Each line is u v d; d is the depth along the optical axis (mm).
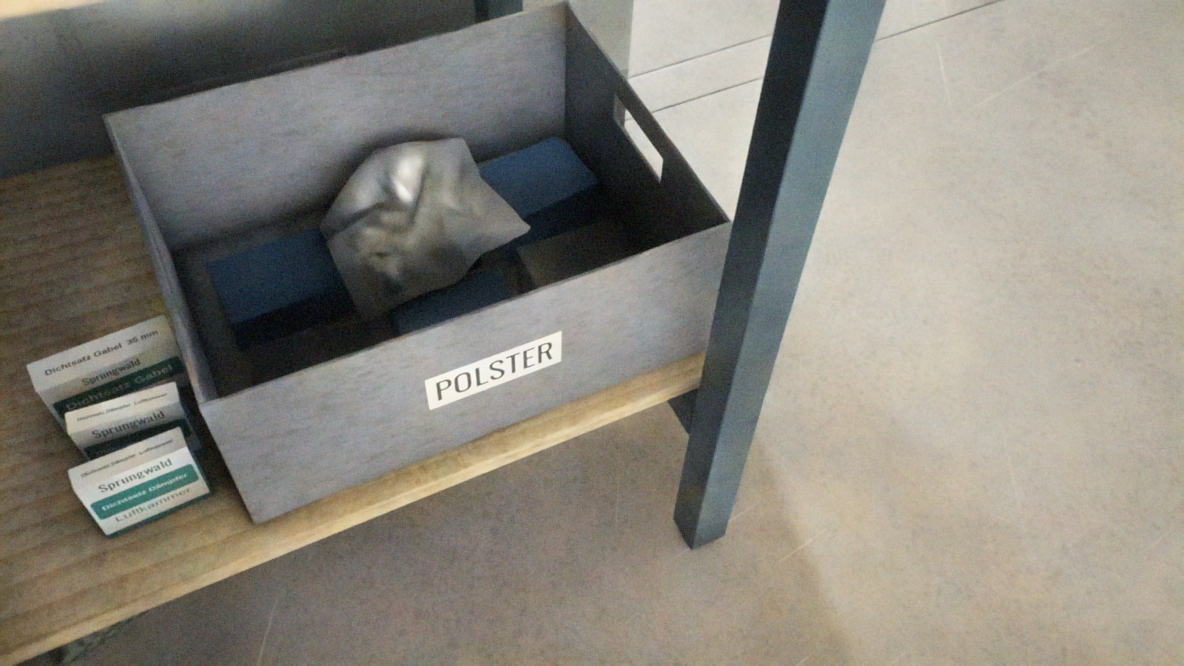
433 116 993
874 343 1227
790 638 1012
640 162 926
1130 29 1587
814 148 637
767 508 1093
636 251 920
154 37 1047
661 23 1573
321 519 832
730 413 863
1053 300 1275
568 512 1082
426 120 993
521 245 967
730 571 1050
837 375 1198
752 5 1605
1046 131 1453
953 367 1210
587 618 1016
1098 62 1542
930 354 1220
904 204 1364
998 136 1445
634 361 894
